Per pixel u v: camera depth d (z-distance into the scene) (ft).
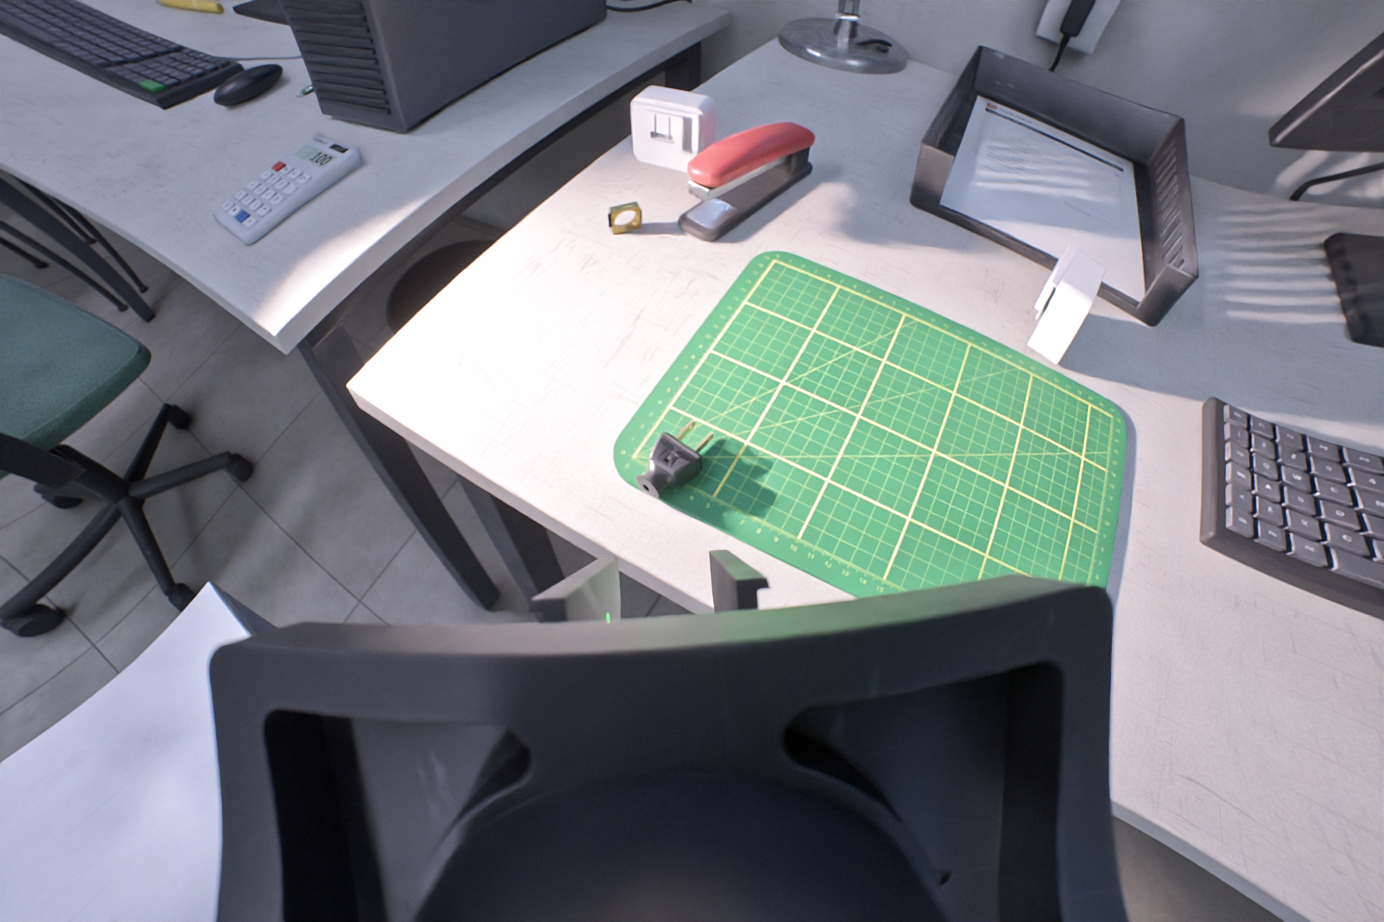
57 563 3.160
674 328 1.373
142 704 0.873
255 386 4.386
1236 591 1.009
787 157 1.620
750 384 1.278
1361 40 1.771
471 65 1.948
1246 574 1.029
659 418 1.231
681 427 1.220
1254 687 0.906
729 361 1.310
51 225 3.986
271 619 3.357
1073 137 2.009
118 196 1.824
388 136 1.906
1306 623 0.973
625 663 0.184
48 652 3.152
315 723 0.215
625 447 1.194
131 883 0.743
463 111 1.972
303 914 0.180
